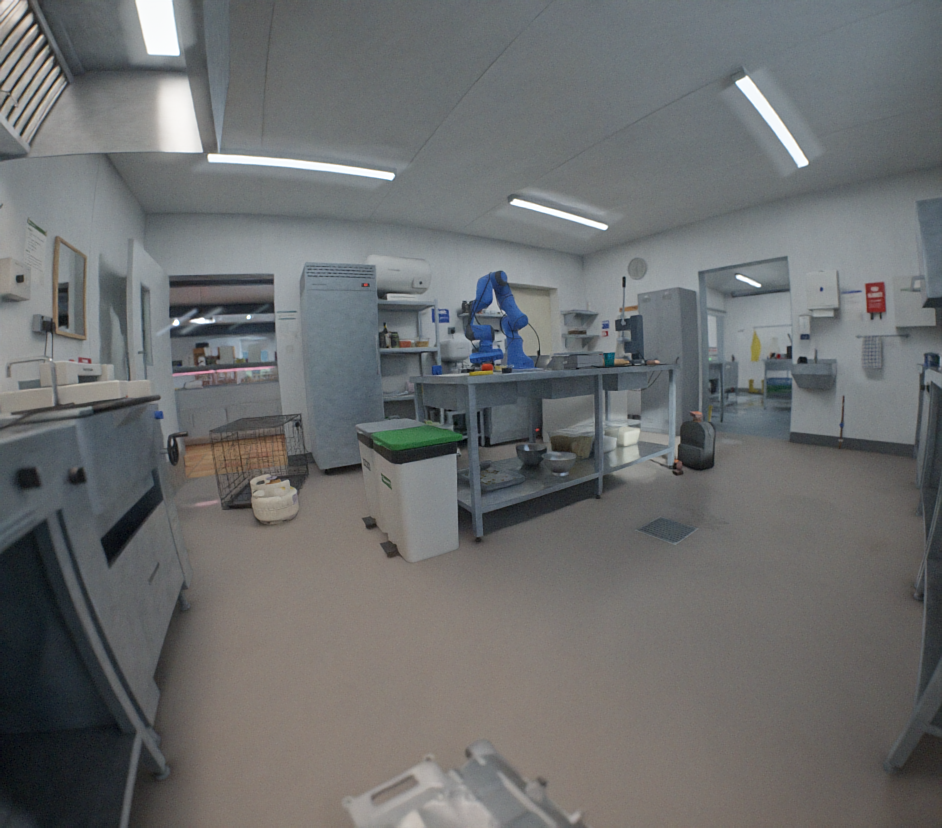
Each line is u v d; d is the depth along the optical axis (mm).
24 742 336
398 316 4139
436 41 1447
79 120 874
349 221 3741
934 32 702
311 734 738
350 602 1368
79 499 563
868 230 2412
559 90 1867
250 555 1718
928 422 1386
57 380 1002
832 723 571
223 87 1086
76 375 1094
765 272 6231
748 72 1476
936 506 873
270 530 2043
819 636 877
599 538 1842
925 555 892
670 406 2852
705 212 3670
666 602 1245
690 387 4133
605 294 5374
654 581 1396
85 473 565
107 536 1013
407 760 687
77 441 589
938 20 628
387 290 3755
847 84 1322
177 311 6260
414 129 2235
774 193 2969
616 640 1083
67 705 435
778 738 592
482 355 2146
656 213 3816
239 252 3176
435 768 506
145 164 1941
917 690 434
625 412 3973
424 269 3814
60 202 1245
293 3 1072
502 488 2173
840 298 2762
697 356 4199
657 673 909
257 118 1829
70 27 604
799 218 2953
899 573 1027
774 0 956
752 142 2186
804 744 549
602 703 834
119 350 2197
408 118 2101
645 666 946
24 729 359
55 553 444
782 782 479
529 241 4910
